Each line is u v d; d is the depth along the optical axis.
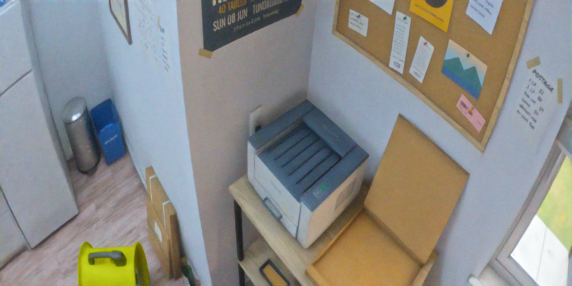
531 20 0.684
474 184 1.019
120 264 1.531
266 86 1.323
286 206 1.177
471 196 1.042
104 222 2.125
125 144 2.646
